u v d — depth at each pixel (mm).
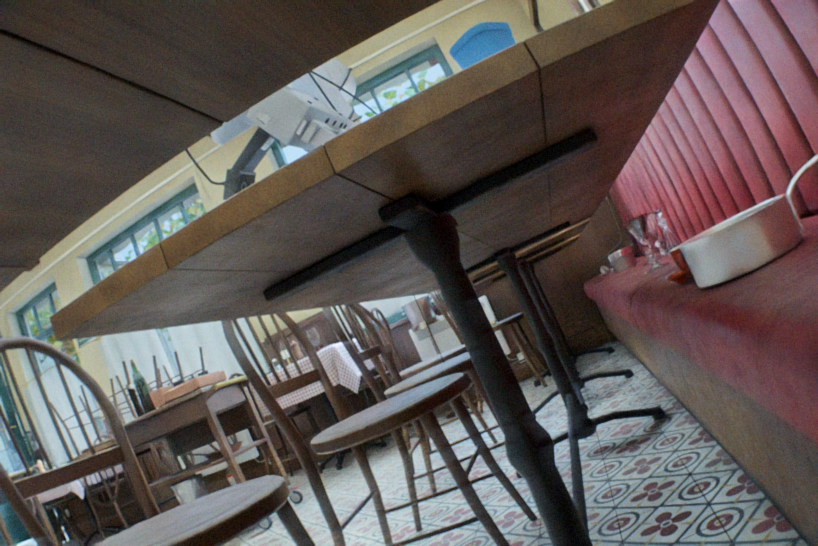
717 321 641
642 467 1442
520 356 4028
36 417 5143
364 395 3995
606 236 3908
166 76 222
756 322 516
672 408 1800
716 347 648
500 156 621
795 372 396
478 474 2153
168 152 287
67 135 221
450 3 4168
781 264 663
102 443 3592
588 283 3438
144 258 489
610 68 471
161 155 286
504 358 705
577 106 551
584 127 652
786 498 646
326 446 1223
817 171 949
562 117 569
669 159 2018
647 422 1796
